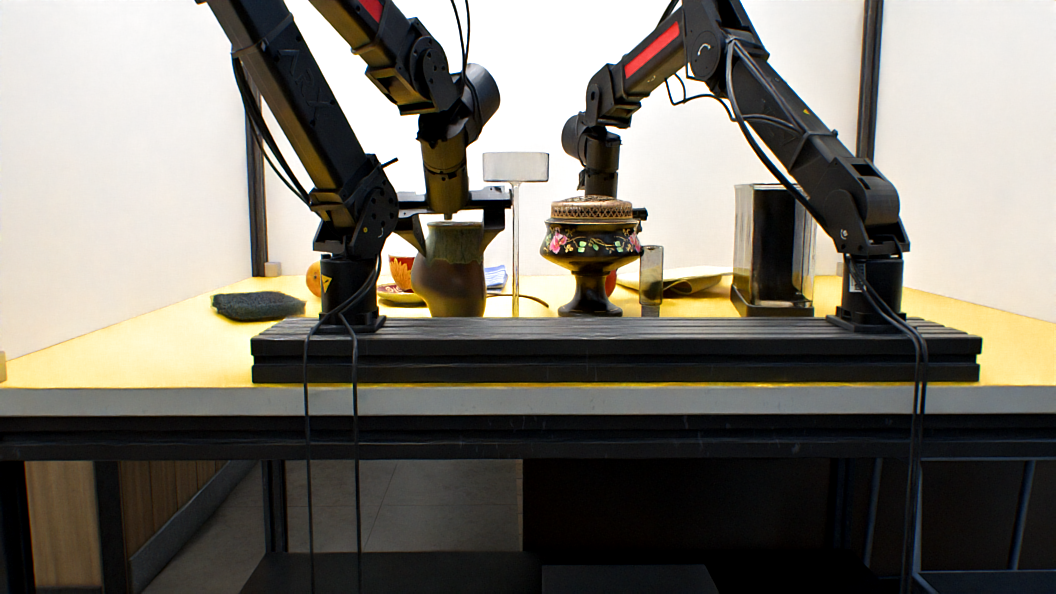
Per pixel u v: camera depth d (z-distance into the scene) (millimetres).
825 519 1837
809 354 735
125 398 717
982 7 1228
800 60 1593
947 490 1835
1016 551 1740
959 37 1291
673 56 1002
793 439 747
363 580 1543
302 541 2276
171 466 2189
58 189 916
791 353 733
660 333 754
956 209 1300
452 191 886
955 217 1303
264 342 724
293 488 2678
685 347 731
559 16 1573
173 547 2176
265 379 729
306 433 695
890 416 741
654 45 1026
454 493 2636
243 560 2159
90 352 868
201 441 738
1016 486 1838
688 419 739
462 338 727
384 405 722
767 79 844
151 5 1155
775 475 1819
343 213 756
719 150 1615
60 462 1770
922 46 1406
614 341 729
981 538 1854
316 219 1621
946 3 1329
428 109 816
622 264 1049
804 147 819
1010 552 1751
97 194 1003
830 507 1699
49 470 1772
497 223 934
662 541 1834
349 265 746
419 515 2458
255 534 2321
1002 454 748
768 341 732
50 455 733
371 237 749
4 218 818
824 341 732
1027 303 1122
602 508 1819
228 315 1069
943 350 735
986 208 1218
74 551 1800
